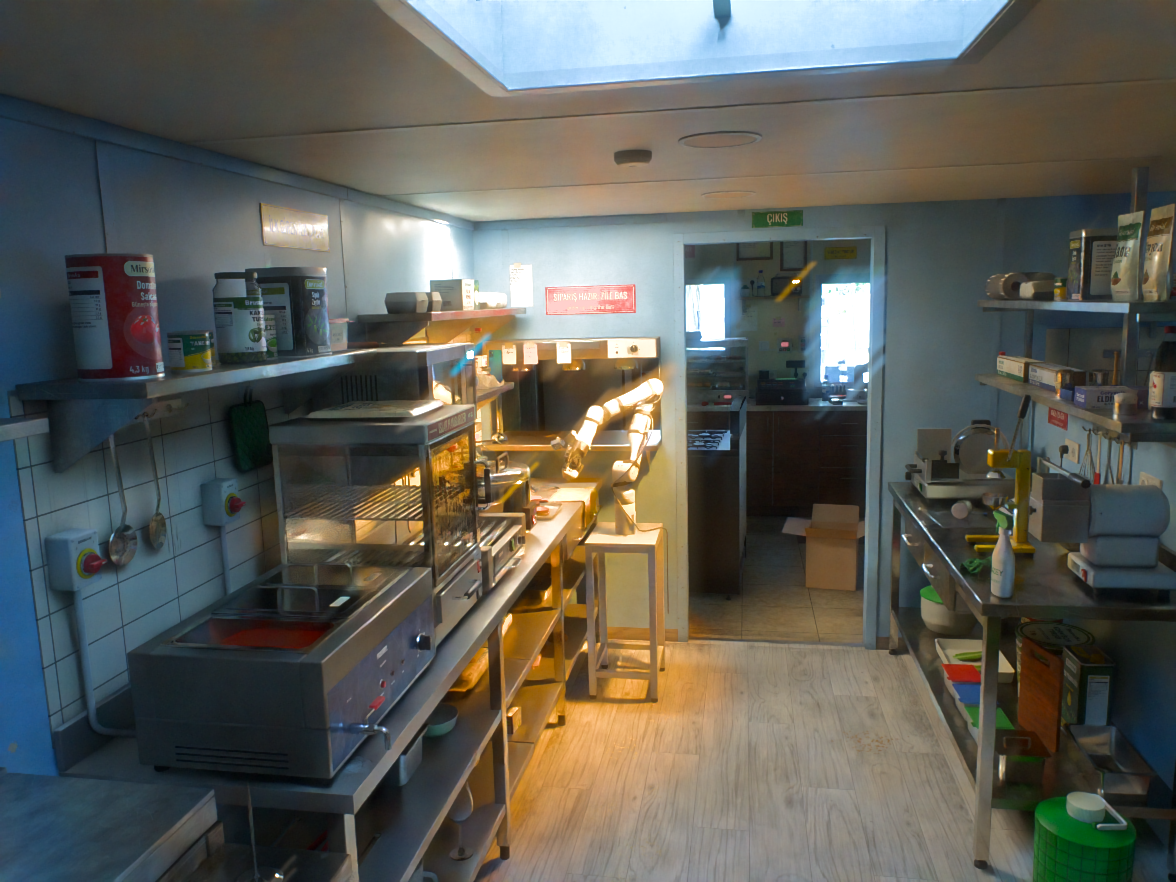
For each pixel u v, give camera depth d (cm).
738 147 249.9
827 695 400.6
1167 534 284.2
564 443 399.6
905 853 285.9
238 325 210.5
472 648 240.6
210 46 140.2
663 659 429.8
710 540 523.4
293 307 231.9
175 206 216.5
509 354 447.6
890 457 434.8
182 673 171.2
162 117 190.1
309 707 167.5
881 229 418.8
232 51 143.3
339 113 191.5
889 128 227.0
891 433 432.9
